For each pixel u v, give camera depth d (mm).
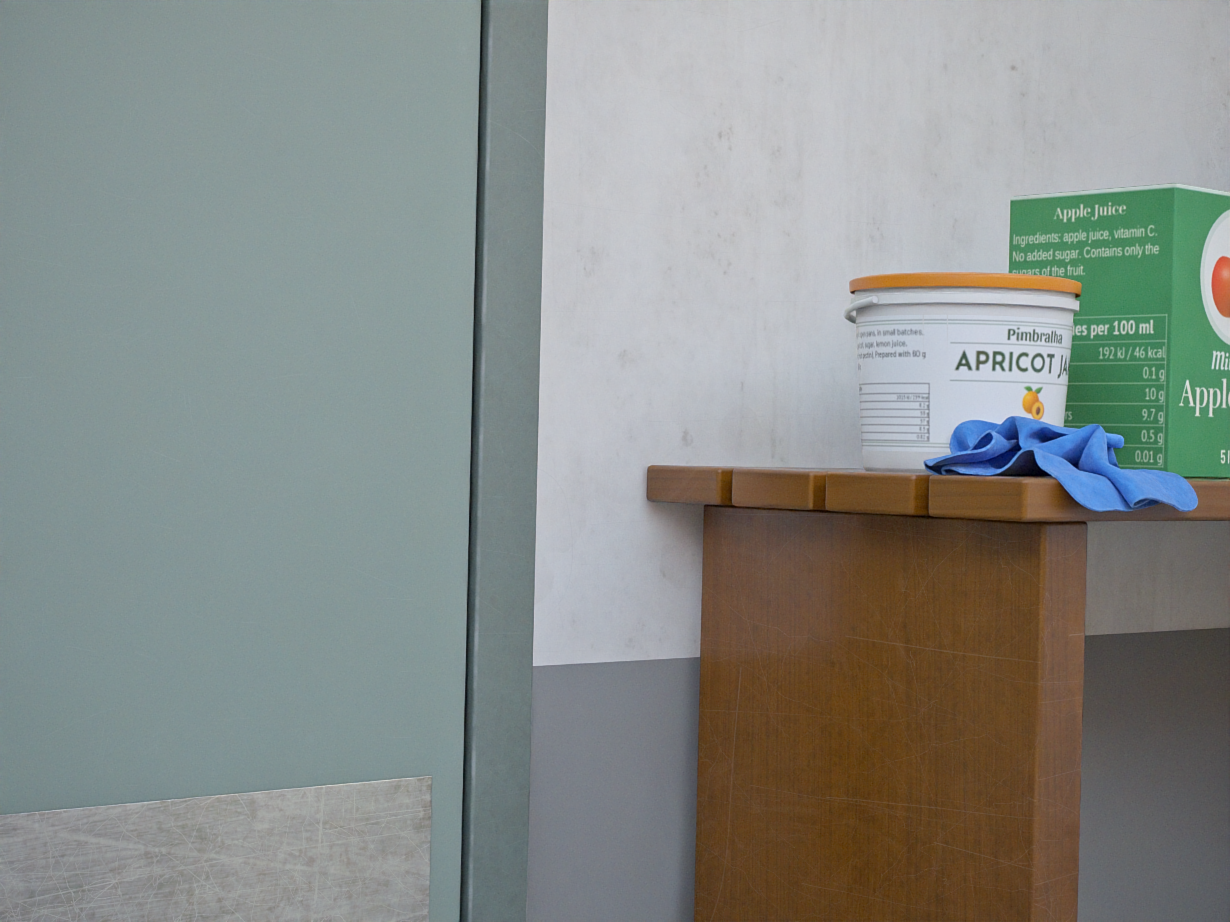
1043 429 1614
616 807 1821
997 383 1665
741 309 1898
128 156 1478
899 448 1691
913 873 1655
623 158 1813
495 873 1674
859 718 1700
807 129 1942
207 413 1519
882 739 1681
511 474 1676
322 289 1575
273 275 1550
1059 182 2157
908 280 1672
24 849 1441
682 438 1859
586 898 1804
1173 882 2293
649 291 1833
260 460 1546
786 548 1764
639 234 1825
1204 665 2318
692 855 1875
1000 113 2101
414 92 1620
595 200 1795
